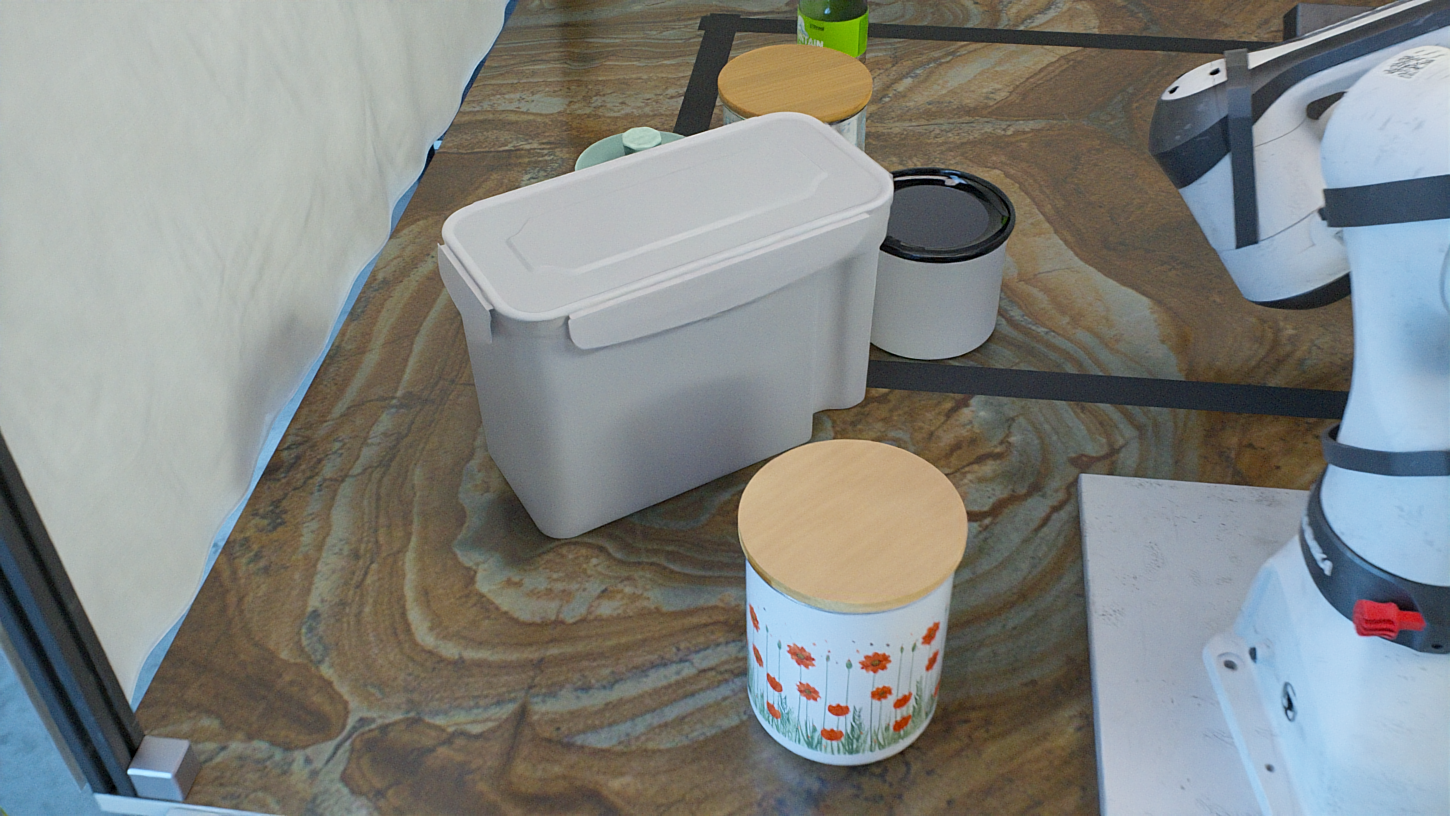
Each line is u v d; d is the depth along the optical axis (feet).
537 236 3.090
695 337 3.131
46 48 2.536
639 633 3.110
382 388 3.748
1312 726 2.632
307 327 3.764
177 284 3.047
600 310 2.909
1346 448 2.522
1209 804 2.712
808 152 3.348
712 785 2.815
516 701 2.977
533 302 2.925
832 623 2.534
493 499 3.429
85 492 2.780
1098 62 5.040
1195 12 5.329
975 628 3.106
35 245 2.525
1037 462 3.497
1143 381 3.721
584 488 3.241
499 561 3.277
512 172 4.542
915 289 3.646
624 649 3.077
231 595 3.209
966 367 3.775
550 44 5.202
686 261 3.026
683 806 2.780
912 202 3.774
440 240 4.260
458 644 3.094
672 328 3.080
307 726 2.935
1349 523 2.569
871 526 2.608
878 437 3.575
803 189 3.214
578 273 2.995
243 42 3.273
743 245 3.055
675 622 3.132
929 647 2.668
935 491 2.674
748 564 2.650
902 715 2.747
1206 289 4.020
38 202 2.515
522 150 4.643
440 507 3.412
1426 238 2.223
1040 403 3.663
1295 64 3.012
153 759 2.771
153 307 2.982
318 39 3.706
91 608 2.809
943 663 3.035
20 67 2.432
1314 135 3.131
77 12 2.607
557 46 5.189
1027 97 4.856
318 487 3.469
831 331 3.481
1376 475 2.470
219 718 2.952
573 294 2.943
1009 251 4.173
